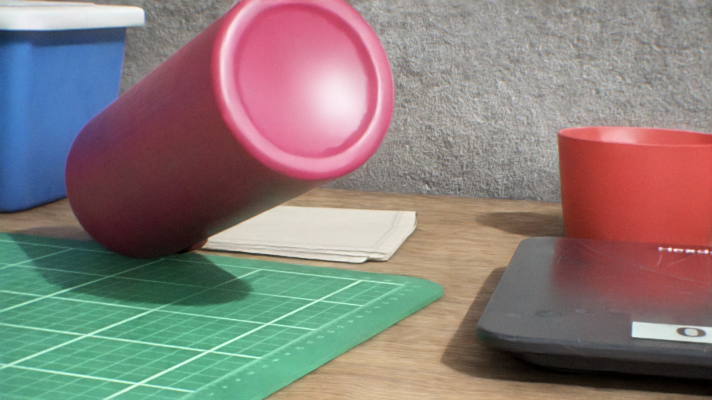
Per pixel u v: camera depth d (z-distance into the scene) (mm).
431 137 969
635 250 683
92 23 854
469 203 940
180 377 494
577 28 939
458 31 952
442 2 950
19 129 814
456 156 968
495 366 536
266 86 538
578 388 510
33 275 651
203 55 535
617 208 767
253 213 598
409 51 960
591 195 774
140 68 994
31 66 809
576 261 650
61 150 868
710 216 780
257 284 650
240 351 532
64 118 864
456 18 951
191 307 600
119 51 928
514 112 956
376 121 552
